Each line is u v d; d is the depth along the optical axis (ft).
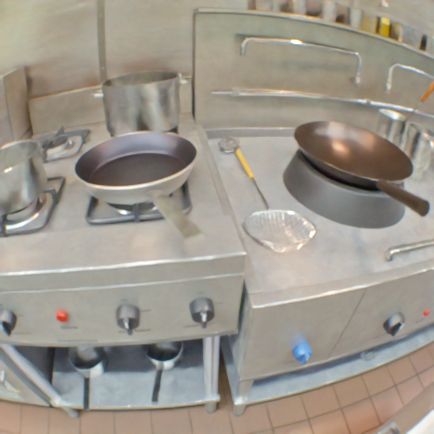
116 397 2.961
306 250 2.095
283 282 1.868
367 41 3.240
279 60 3.354
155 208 2.032
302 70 3.471
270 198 2.582
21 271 1.357
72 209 2.019
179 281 1.564
